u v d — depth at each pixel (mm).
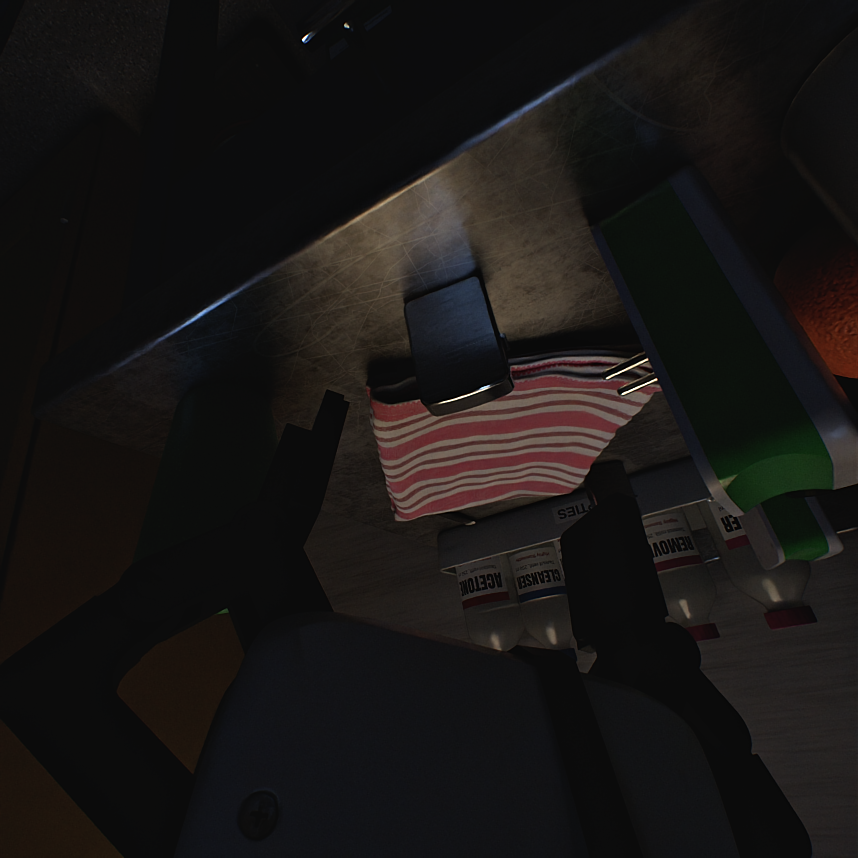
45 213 833
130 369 234
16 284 780
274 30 859
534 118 155
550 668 98
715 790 95
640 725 98
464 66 212
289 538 103
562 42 152
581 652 625
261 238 201
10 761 485
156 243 320
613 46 142
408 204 176
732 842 90
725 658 553
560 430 342
